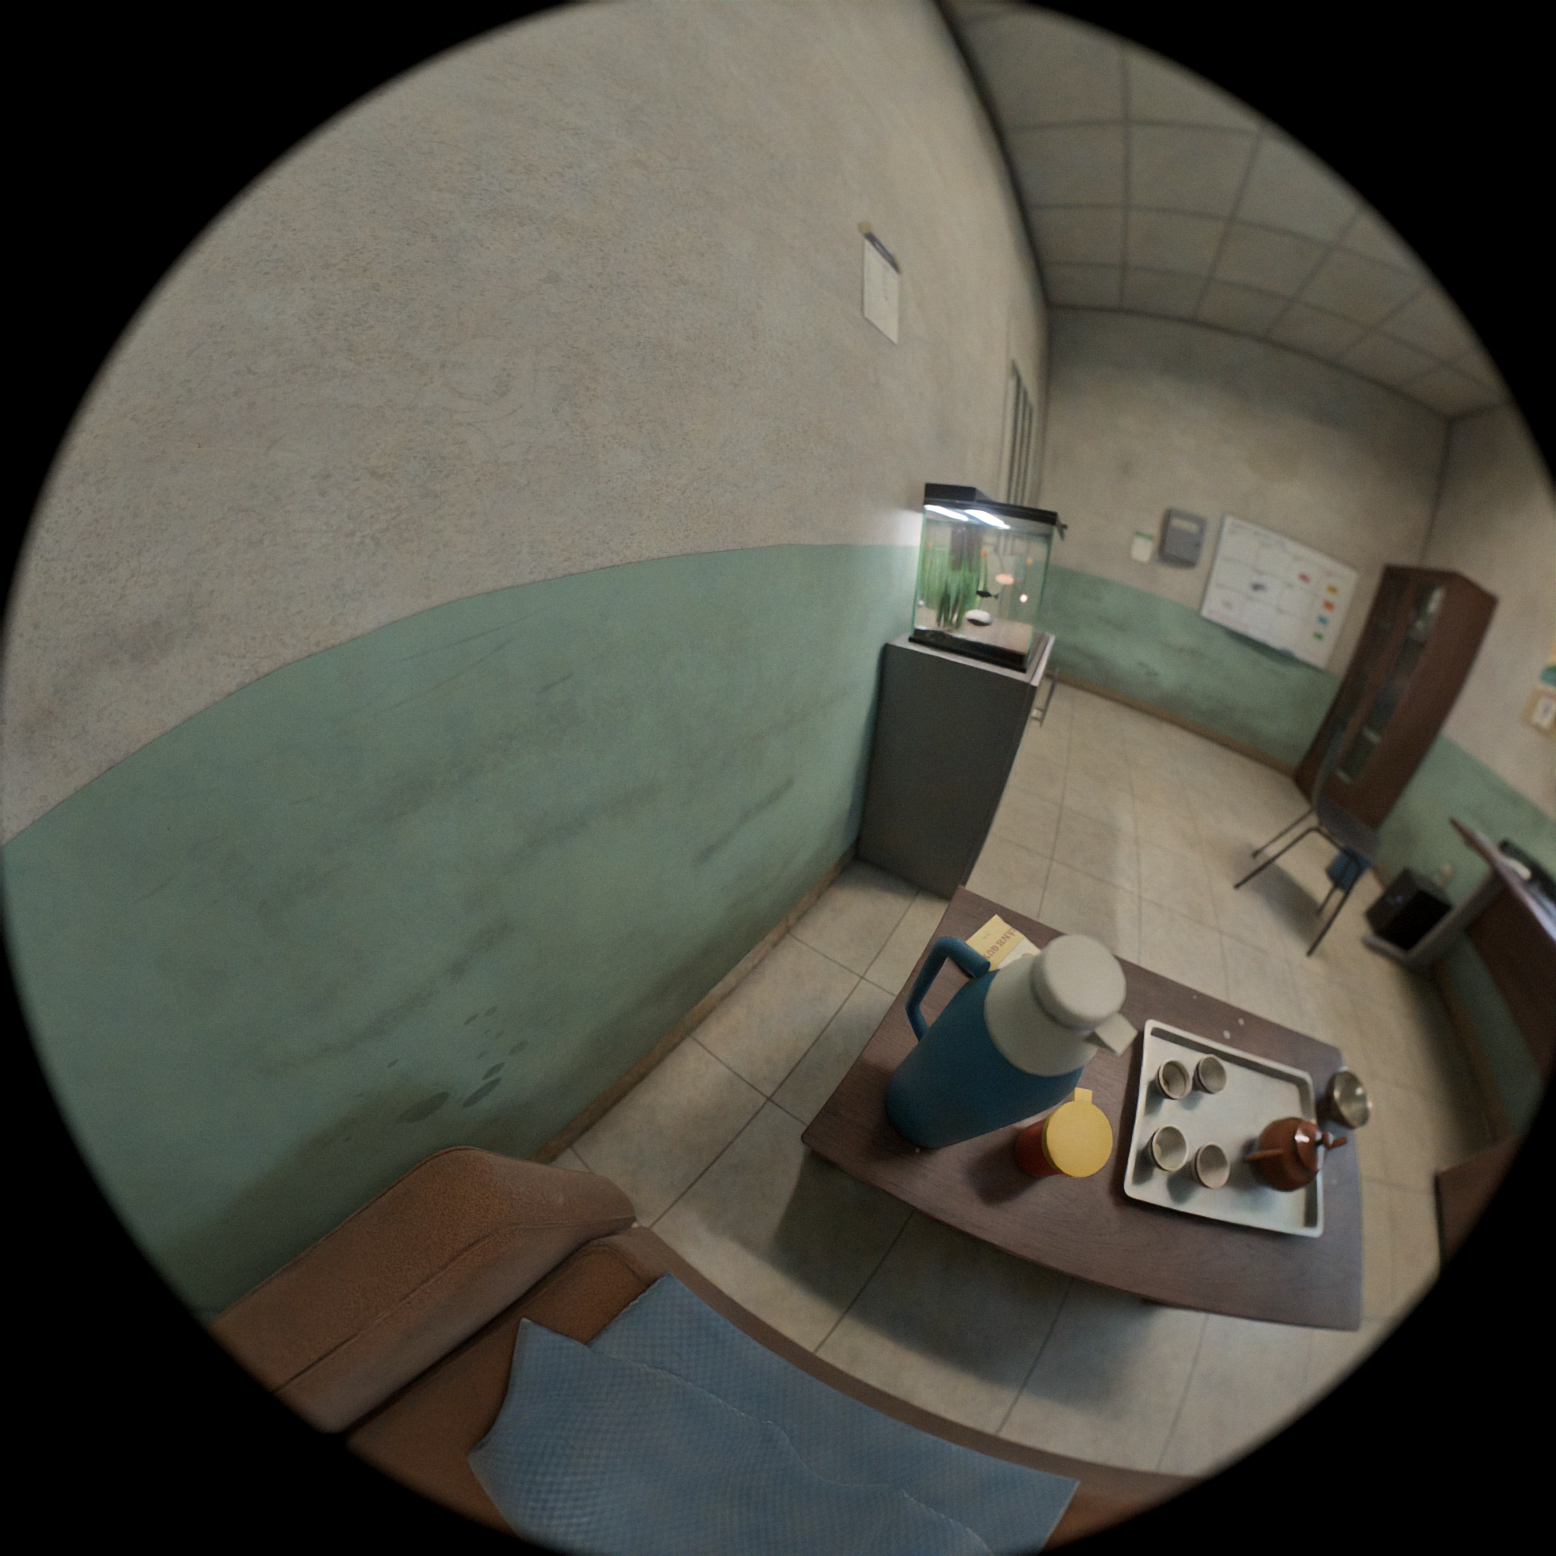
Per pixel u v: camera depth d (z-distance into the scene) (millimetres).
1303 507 1113
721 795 641
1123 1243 188
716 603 485
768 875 877
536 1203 221
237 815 123
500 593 269
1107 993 174
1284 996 683
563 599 322
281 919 158
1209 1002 422
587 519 306
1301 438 879
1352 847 638
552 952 443
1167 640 2277
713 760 595
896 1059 440
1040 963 202
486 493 221
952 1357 238
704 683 523
